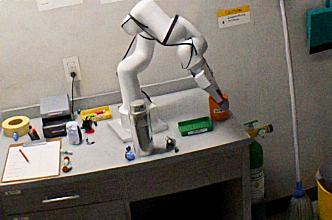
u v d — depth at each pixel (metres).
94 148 2.037
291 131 2.589
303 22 2.470
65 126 2.172
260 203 2.432
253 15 2.438
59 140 2.144
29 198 1.888
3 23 2.328
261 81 2.509
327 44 2.476
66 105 2.231
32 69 2.384
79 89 2.424
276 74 2.510
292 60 2.505
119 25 2.382
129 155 1.895
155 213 2.608
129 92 2.087
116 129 2.135
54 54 2.380
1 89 2.388
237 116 2.536
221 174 1.947
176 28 1.908
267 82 2.513
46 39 2.362
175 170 1.922
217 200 2.506
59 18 2.349
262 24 2.449
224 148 1.896
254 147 2.389
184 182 1.937
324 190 2.382
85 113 2.357
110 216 1.938
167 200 2.597
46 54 2.376
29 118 2.407
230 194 2.198
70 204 1.909
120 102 2.434
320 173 2.548
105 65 2.413
